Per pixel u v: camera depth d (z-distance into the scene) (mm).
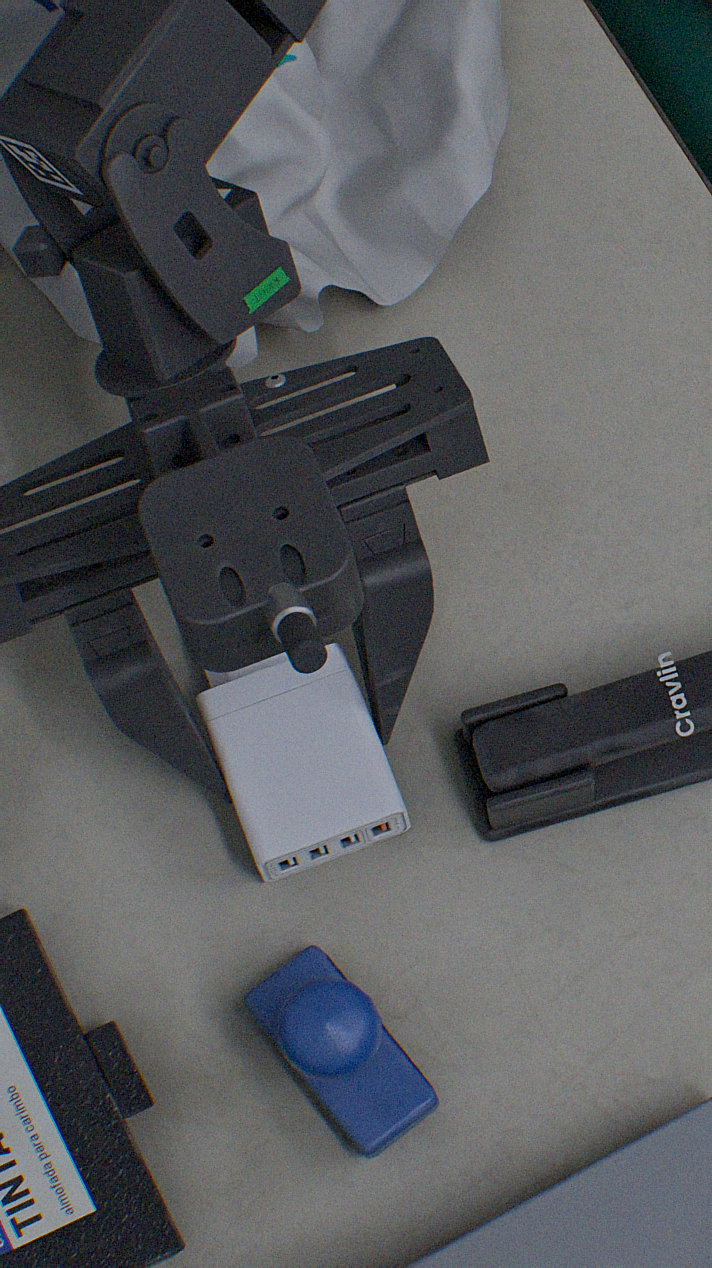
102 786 997
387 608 942
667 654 968
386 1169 965
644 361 1042
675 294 1049
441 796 999
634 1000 982
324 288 1047
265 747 973
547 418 1036
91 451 938
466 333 1043
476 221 1055
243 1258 955
